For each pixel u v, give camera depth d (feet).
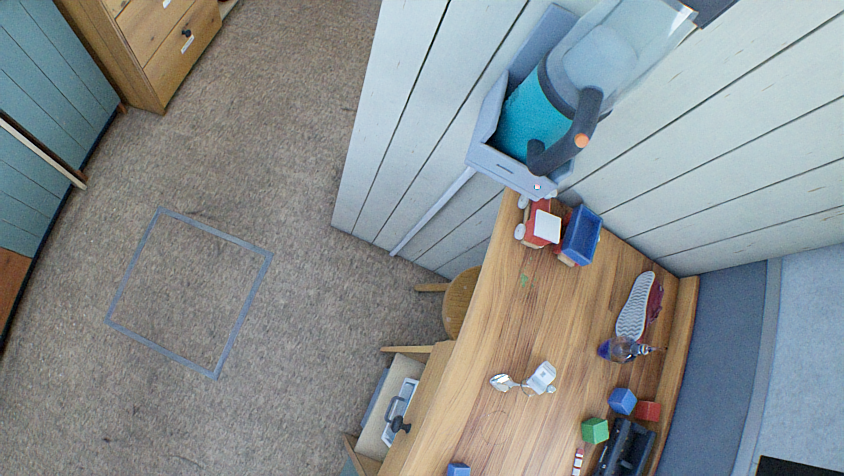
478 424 1.787
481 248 3.164
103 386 4.211
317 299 4.322
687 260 1.718
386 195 3.078
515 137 1.306
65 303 4.341
